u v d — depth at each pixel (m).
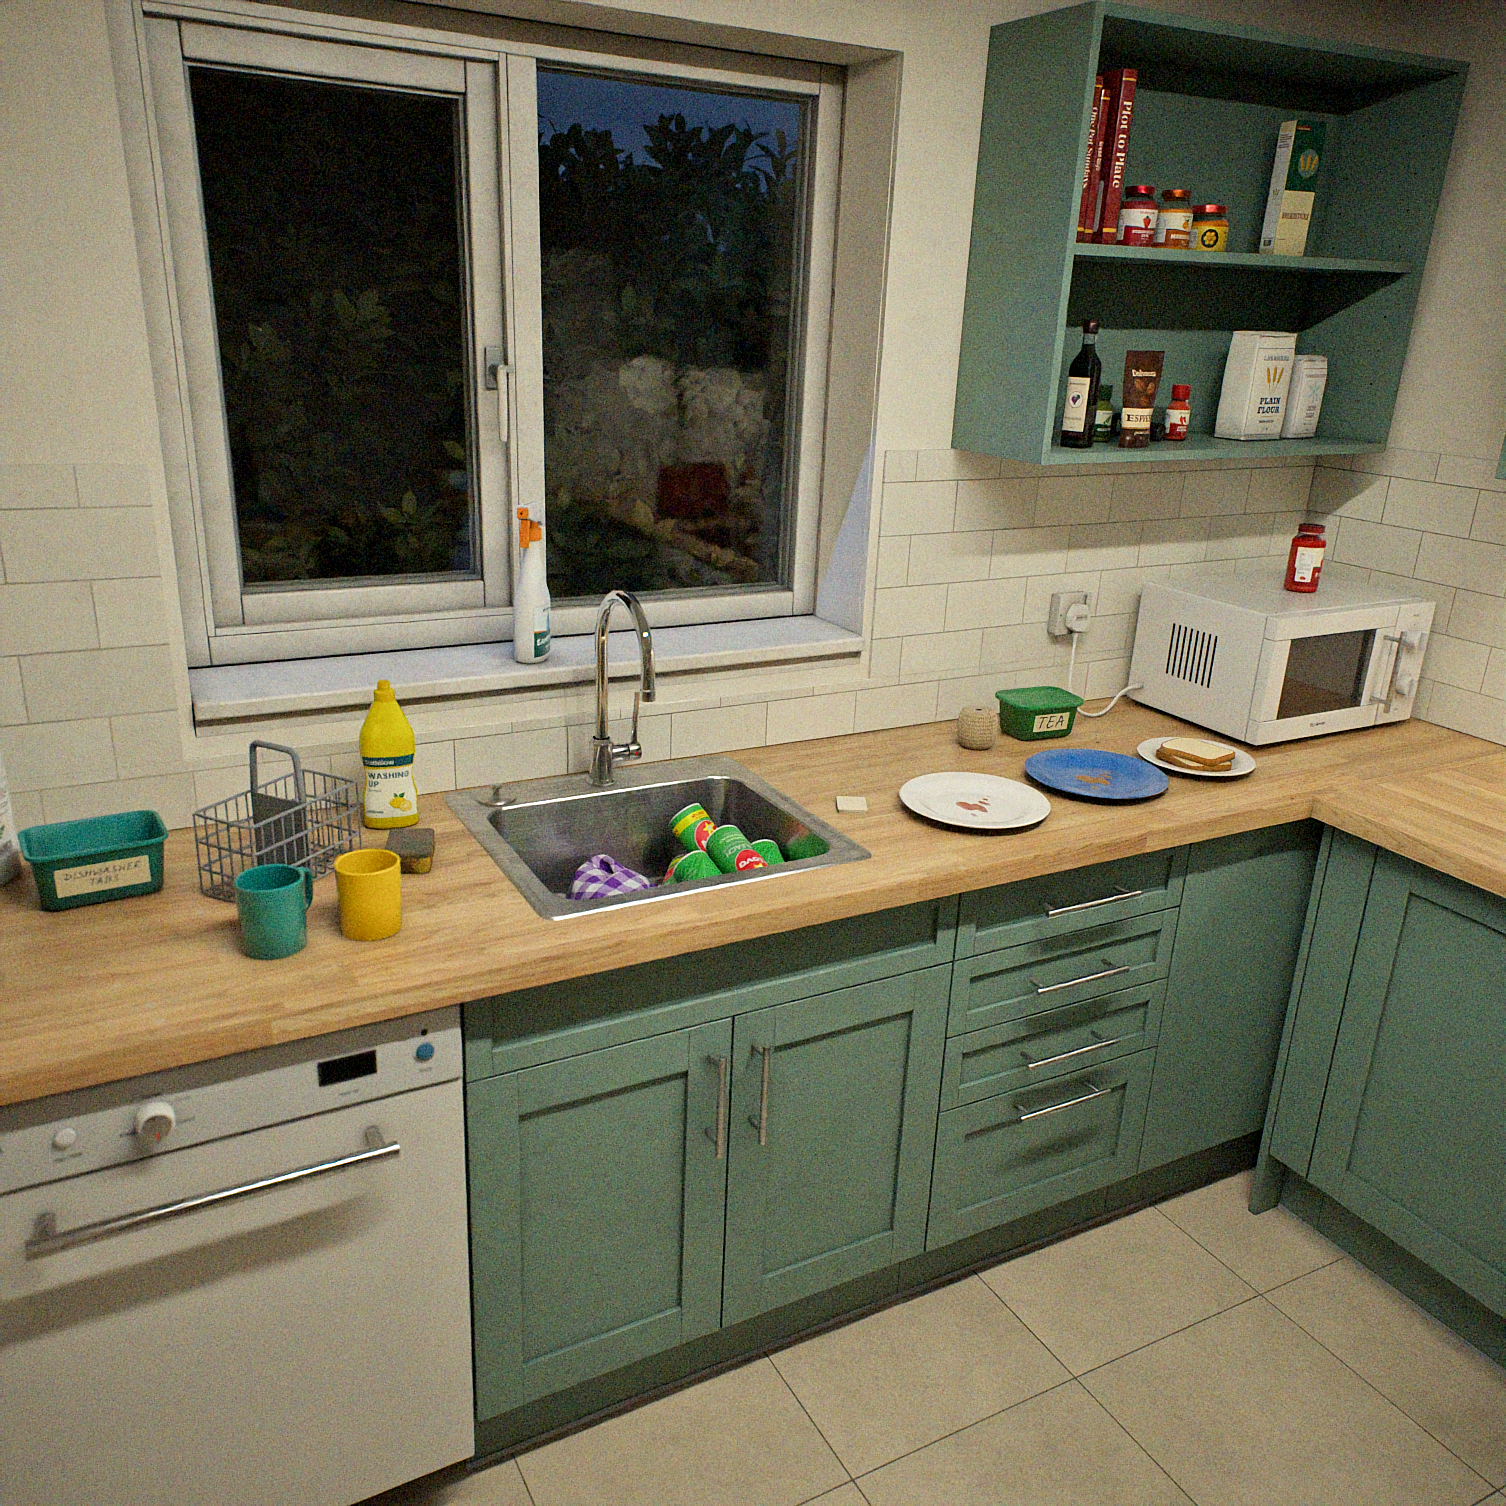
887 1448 2.070
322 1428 1.755
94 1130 1.471
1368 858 2.296
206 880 1.827
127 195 1.713
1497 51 2.513
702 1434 2.080
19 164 1.650
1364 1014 2.347
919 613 2.542
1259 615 2.496
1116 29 2.128
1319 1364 2.279
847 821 2.127
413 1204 1.712
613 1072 1.818
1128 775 2.376
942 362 2.394
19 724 1.840
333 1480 1.792
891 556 2.466
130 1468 1.635
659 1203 1.947
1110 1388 2.205
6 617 1.790
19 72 1.623
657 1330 2.018
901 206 2.253
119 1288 1.551
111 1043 1.437
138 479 1.813
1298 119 2.590
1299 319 2.764
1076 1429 2.122
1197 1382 2.227
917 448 2.427
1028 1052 2.248
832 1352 2.249
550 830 2.167
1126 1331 2.327
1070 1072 2.311
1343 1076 2.404
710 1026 1.876
